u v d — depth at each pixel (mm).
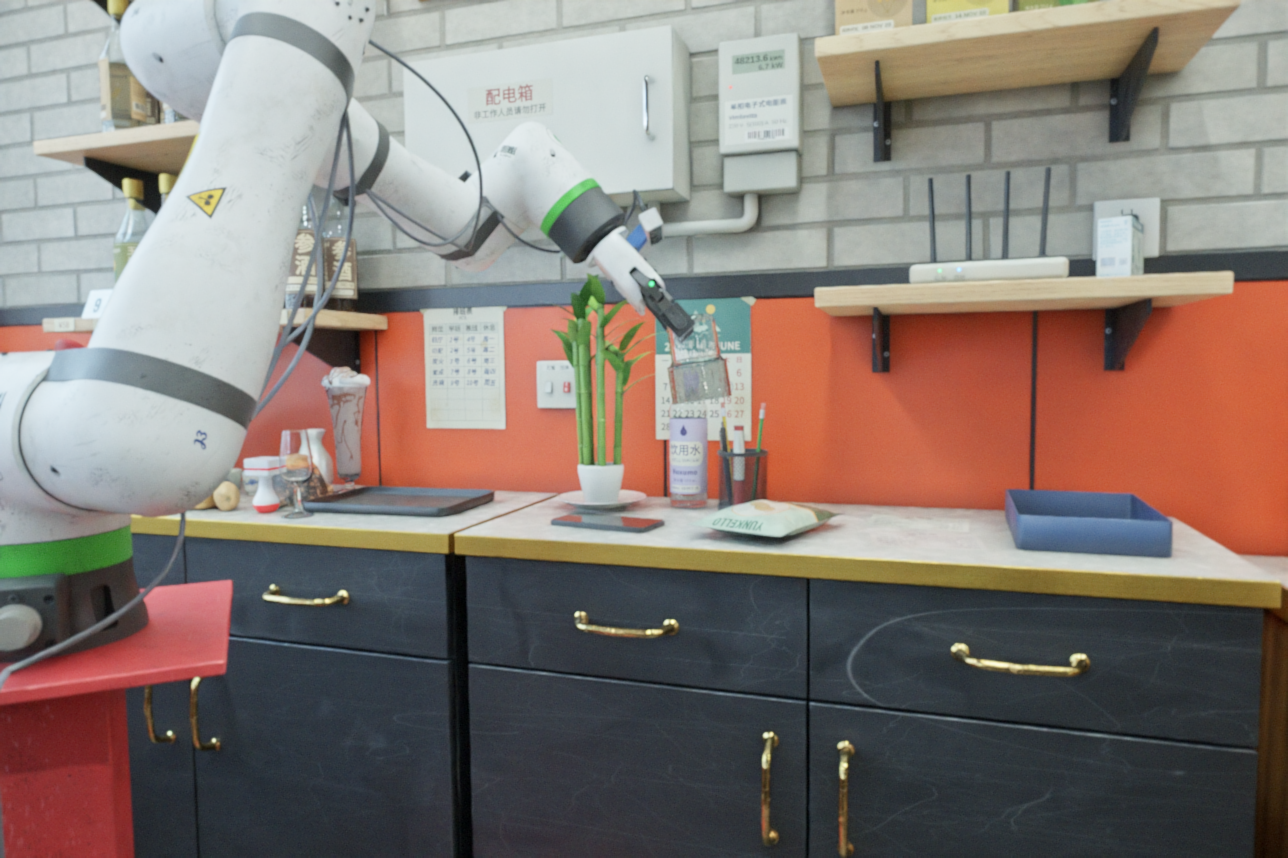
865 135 1375
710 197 1461
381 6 1640
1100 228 1141
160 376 609
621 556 1125
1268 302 1216
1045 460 1321
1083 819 976
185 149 1600
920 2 1336
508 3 1556
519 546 1172
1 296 2012
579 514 1300
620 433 1390
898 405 1385
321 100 721
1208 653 926
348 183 1008
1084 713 969
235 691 1360
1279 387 1218
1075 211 1288
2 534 689
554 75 1422
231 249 653
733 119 1378
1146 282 1053
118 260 1628
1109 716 961
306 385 1751
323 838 1323
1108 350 1281
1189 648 931
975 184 1328
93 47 1874
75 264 1931
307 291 1508
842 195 1392
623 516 1278
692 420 1374
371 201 1057
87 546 725
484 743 1221
